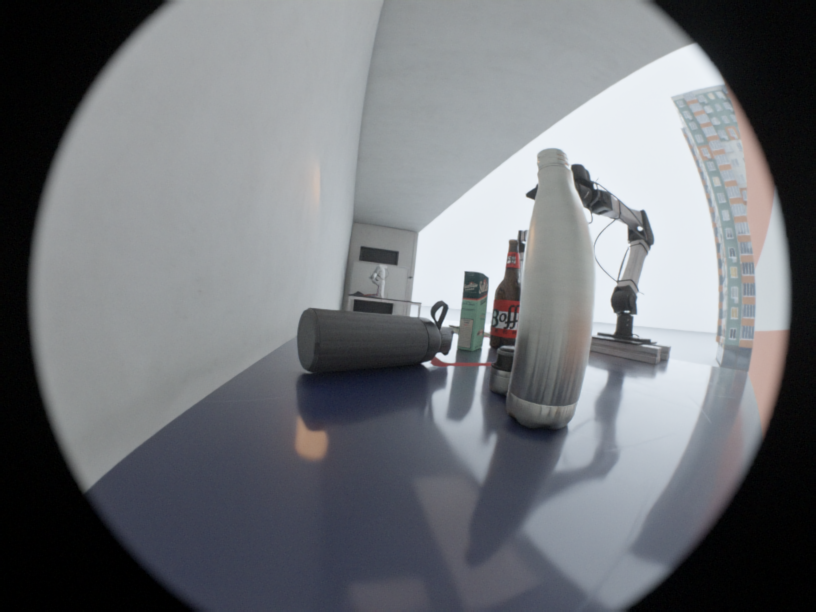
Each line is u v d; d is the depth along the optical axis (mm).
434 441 143
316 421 148
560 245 155
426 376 296
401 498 85
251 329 402
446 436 151
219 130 171
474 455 126
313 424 143
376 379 264
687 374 220
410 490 92
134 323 103
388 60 1212
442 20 783
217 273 258
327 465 103
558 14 446
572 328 148
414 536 61
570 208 156
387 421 167
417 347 312
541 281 165
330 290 2122
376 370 299
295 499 71
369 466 109
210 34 57
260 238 399
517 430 158
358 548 52
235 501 55
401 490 92
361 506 77
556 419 146
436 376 300
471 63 1157
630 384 239
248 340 387
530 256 179
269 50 170
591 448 114
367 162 2904
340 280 3654
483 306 529
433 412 191
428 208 4417
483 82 1337
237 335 337
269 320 513
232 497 56
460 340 509
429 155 2625
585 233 152
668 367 297
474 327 495
